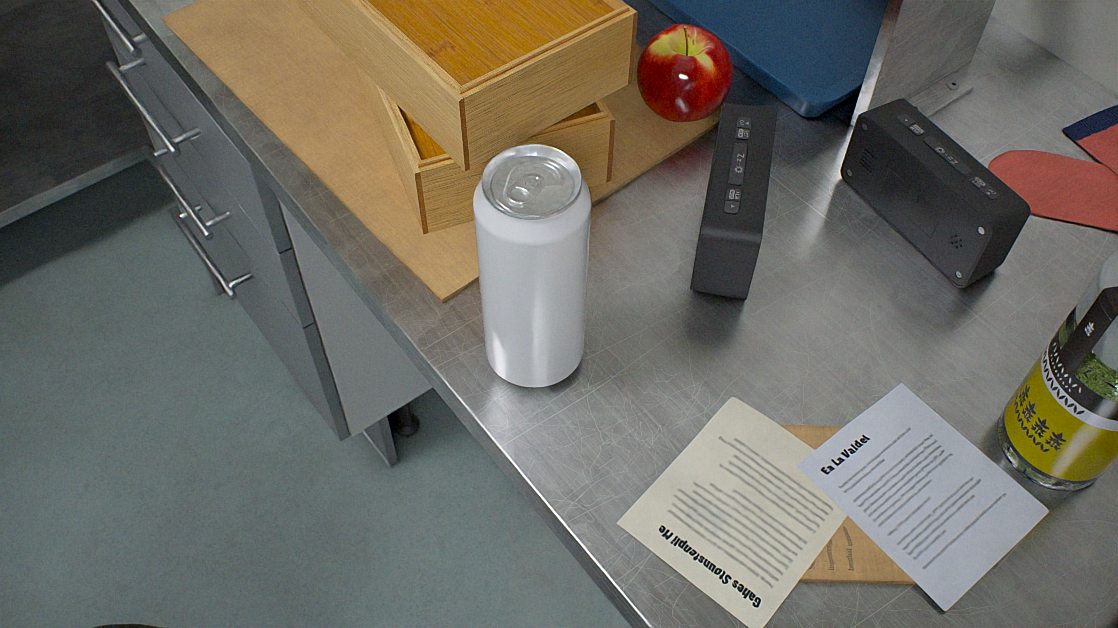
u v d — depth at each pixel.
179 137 1.155
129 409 1.702
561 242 0.545
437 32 0.680
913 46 0.770
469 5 0.698
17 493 1.604
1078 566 0.589
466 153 0.672
